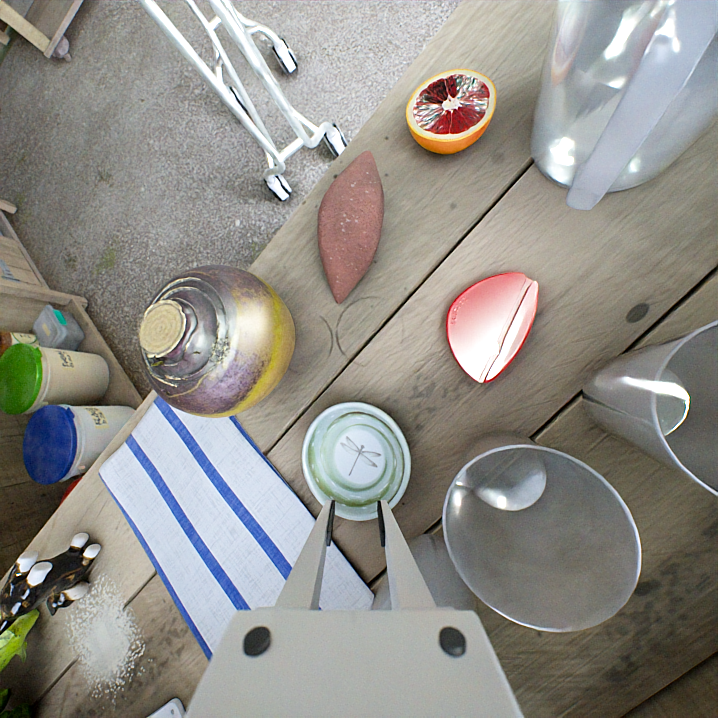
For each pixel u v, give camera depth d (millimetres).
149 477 350
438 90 254
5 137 2155
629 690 205
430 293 273
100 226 1737
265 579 293
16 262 1635
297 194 1336
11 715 370
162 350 205
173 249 1540
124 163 1722
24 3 2043
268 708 57
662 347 217
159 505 342
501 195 270
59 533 394
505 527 237
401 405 272
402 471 248
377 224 254
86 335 1561
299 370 306
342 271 263
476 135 243
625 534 213
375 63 1274
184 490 333
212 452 325
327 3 1380
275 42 1270
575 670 215
